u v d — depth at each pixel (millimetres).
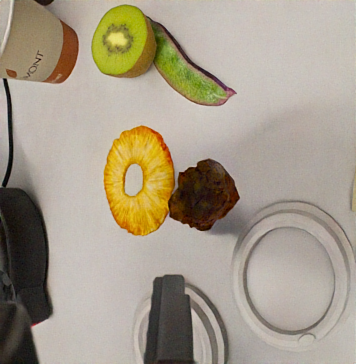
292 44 215
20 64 279
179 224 261
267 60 225
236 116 237
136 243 284
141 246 281
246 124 233
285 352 213
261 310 212
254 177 229
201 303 239
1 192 334
